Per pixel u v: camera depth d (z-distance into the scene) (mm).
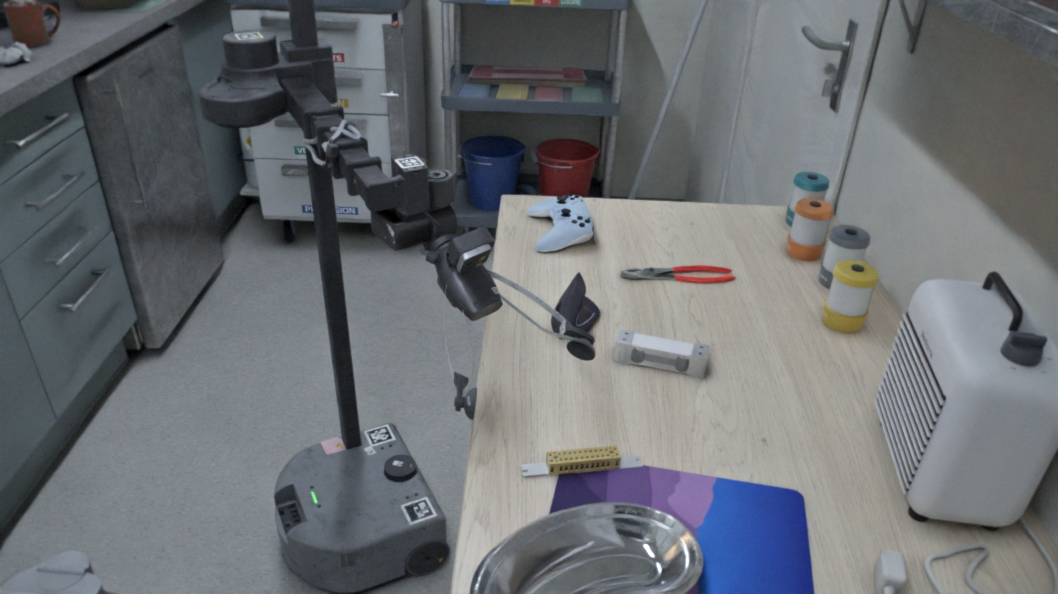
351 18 2447
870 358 1174
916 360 900
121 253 2138
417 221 1029
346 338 1663
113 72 1983
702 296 1306
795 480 953
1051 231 919
